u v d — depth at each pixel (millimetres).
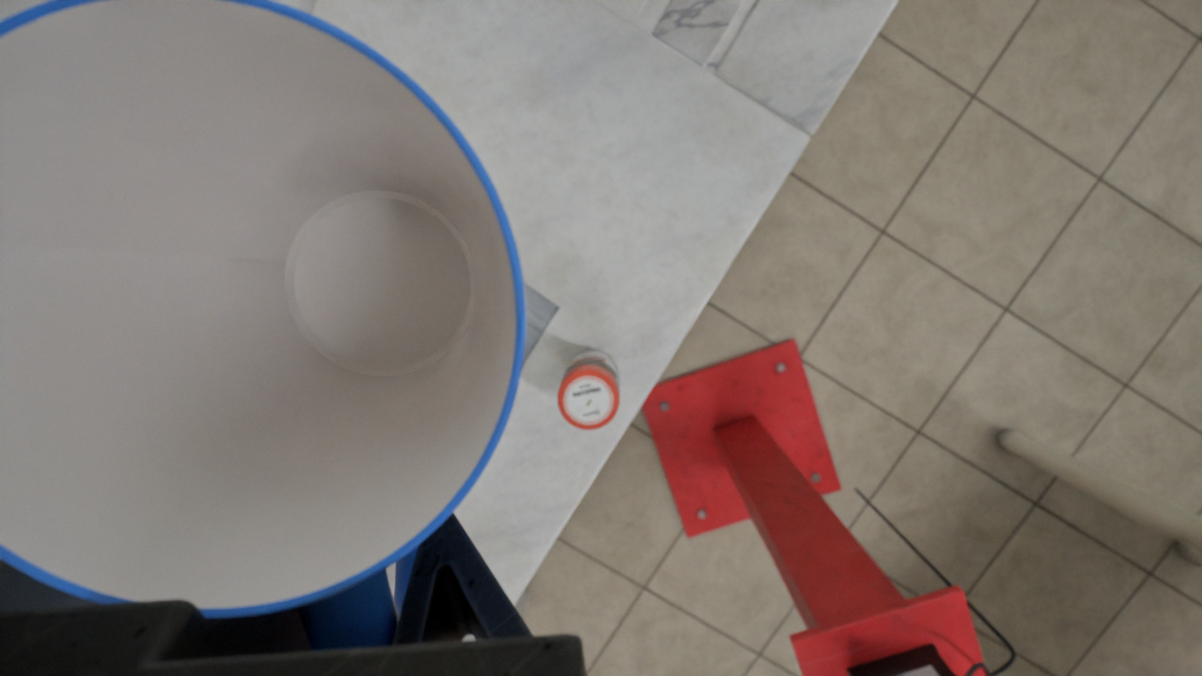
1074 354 1346
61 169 101
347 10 422
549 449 465
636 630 1464
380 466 129
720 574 1439
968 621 598
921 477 1394
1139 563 1413
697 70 423
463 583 114
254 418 144
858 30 417
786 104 425
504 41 423
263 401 151
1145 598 1425
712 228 438
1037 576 1423
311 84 105
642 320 449
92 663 79
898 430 1379
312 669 76
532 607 1461
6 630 83
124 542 97
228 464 125
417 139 109
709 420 1372
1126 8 1241
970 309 1336
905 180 1299
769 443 1186
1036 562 1418
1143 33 1247
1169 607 1427
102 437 109
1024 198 1300
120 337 122
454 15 421
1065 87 1266
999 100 1272
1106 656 1448
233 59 97
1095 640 1444
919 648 600
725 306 1347
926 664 580
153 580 93
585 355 425
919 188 1301
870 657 606
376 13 422
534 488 470
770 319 1349
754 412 1367
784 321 1349
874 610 608
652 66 423
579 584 1450
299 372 172
